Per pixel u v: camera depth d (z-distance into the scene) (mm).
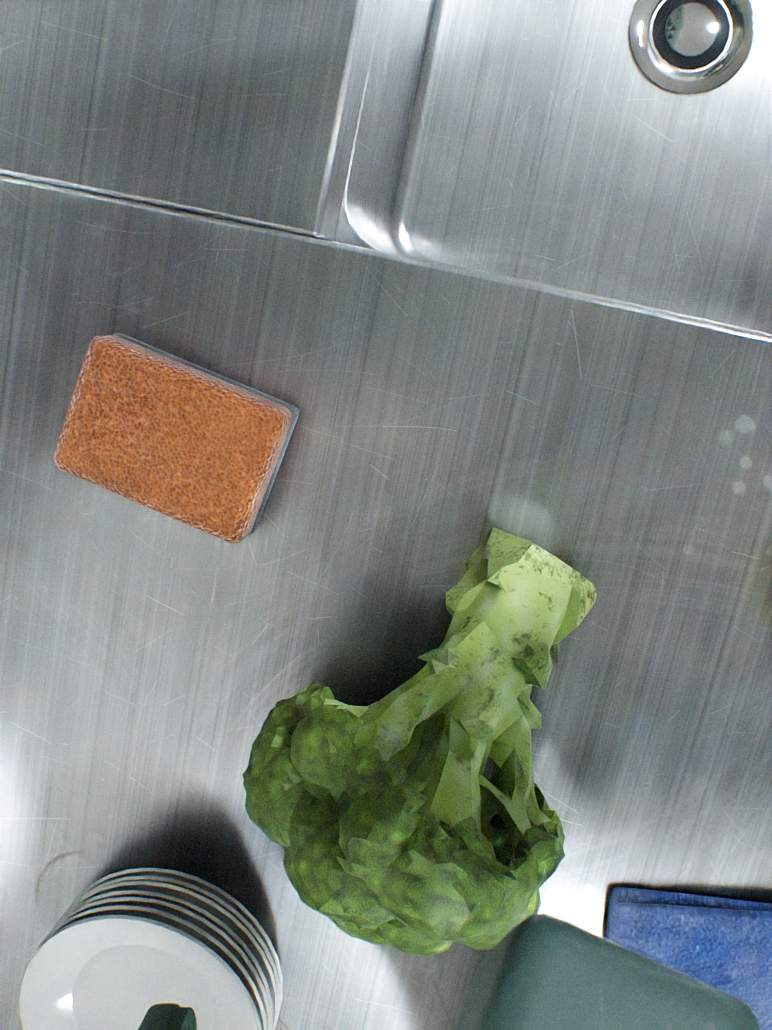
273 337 458
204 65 438
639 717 470
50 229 462
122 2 437
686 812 476
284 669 490
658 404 440
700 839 478
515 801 407
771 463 438
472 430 454
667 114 598
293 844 370
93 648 502
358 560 474
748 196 601
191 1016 236
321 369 458
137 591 492
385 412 458
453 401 452
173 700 502
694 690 464
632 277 619
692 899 480
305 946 520
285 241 449
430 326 447
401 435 459
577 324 438
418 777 399
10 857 534
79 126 451
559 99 605
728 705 463
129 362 437
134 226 457
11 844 533
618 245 617
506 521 460
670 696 466
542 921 89
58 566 496
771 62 584
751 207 602
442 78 611
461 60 608
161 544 486
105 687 505
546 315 439
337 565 475
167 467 444
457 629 412
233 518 444
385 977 517
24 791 525
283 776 380
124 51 441
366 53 454
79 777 518
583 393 444
